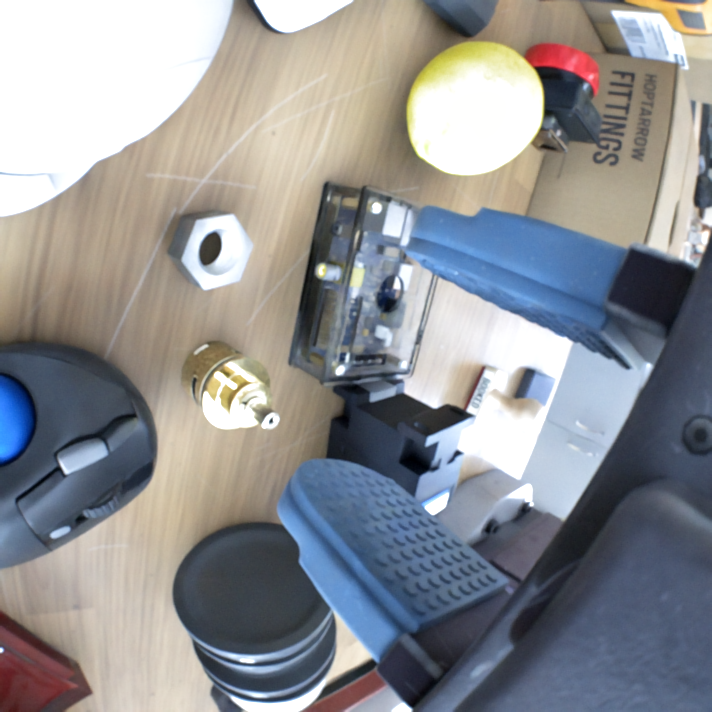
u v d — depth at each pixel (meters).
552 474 1.862
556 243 0.067
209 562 0.242
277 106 0.198
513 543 0.452
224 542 0.254
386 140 0.250
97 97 0.052
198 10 0.054
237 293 0.219
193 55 0.061
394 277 0.270
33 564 0.180
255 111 0.191
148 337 0.194
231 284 0.215
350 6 0.201
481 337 0.403
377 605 0.076
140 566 0.229
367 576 0.079
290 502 0.097
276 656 0.192
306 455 0.294
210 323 0.214
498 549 0.435
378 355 0.287
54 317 0.162
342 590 0.081
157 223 0.180
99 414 0.147
